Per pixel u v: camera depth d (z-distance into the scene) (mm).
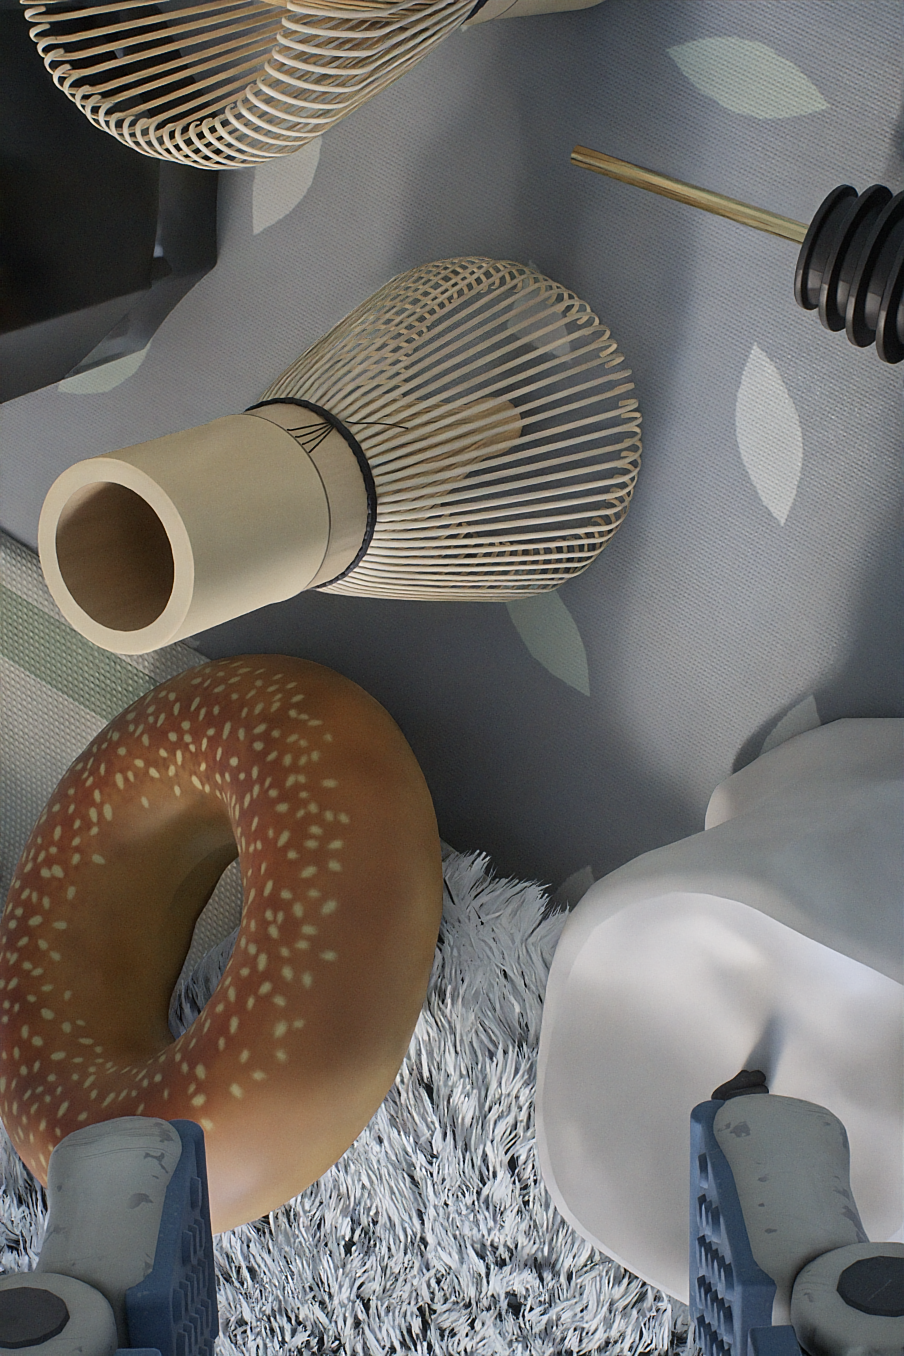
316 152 493
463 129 476
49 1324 224
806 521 460
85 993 507
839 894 392
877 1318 222
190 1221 247
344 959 459
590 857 500
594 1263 481
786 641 468
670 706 483
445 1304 495
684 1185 418
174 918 521
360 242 493
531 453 446
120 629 406
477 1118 484
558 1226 482
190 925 525
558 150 467
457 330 448
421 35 390
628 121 459
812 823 411
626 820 494
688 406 466
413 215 486
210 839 510
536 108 468
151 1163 246
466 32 471
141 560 422
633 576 480
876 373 446
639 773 490
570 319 458
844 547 457
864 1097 401
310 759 475
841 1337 221
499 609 497
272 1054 457
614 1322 482
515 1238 485
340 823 466
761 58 443
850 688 463
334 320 501
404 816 471
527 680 498
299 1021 457
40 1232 546
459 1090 482
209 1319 253
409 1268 502
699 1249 251
